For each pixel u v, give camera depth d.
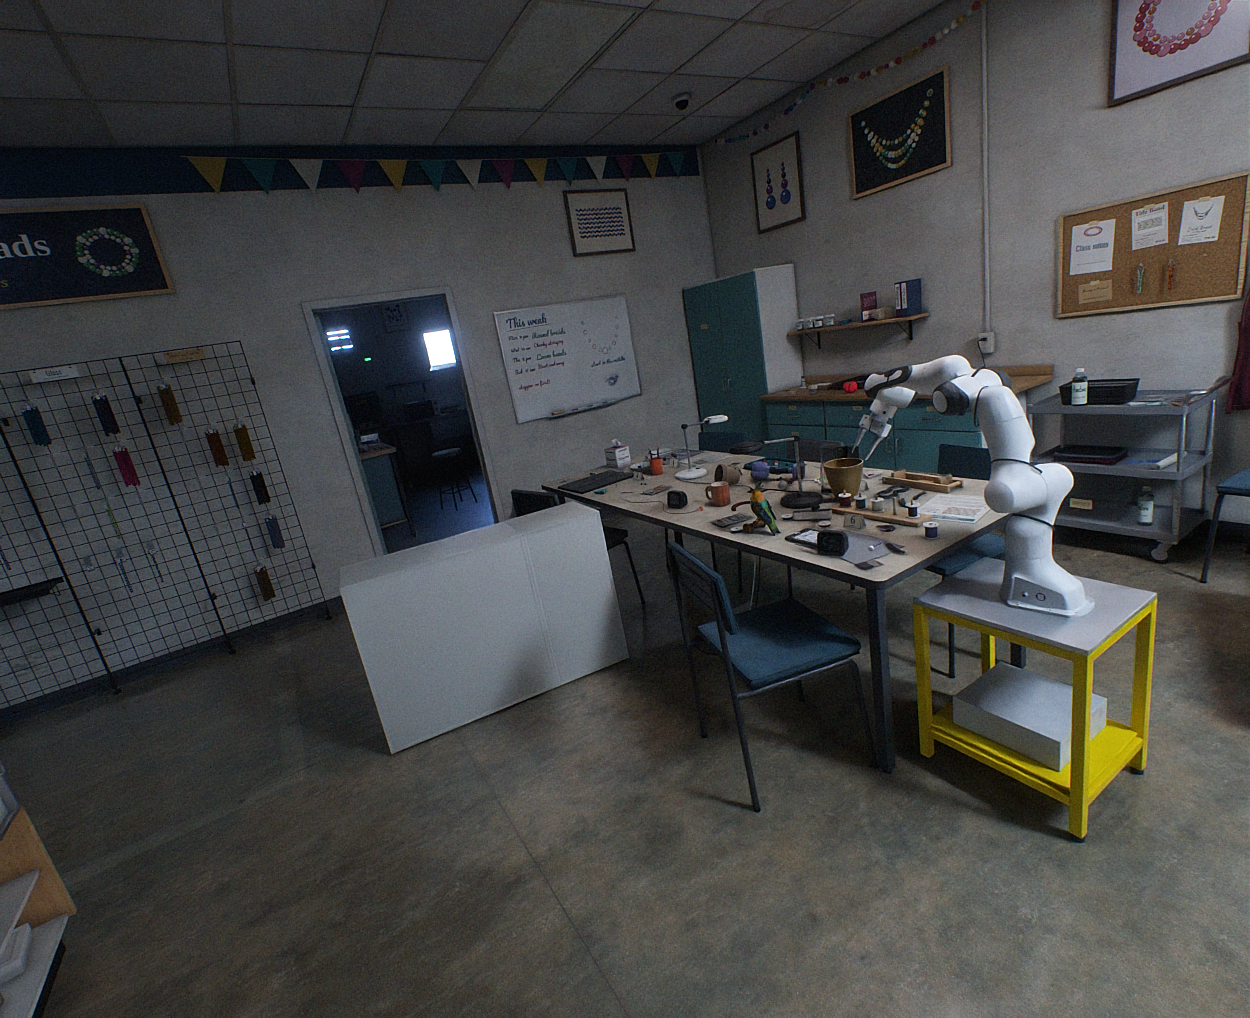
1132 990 1.280
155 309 3.552
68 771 2.860
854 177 4.176
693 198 5.382
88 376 3.438
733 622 1.756
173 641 3.822
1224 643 2.296
